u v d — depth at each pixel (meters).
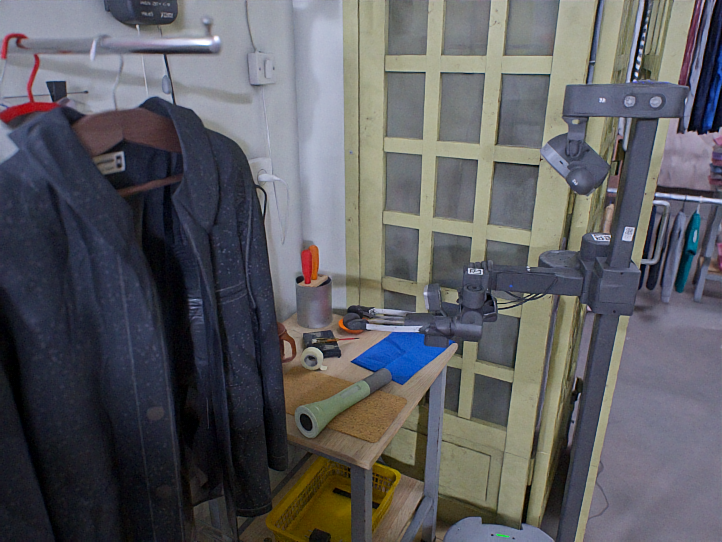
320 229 1.661
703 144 4.732
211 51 0.559
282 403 1.005
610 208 3.076
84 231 0.625
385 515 1.571
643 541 1.762
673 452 2.148
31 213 0.565
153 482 0.756
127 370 0.690
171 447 0.745
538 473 1.656
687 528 1.809
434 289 1.138
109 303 0.661
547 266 1.226
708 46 2.489
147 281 0.674
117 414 0.723
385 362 1.402
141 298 0.666
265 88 1.416
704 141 4.720
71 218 0.611
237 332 0.887
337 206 1.604
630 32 1.542
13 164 0.559
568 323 1.452
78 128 0.617
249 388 0.936
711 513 1.867
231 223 0.826
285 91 1.493
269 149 1.442
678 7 1.122
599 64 1.216
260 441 0.988
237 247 0.843
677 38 1.141
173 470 0.758
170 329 0.862
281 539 1.419
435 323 1.150
